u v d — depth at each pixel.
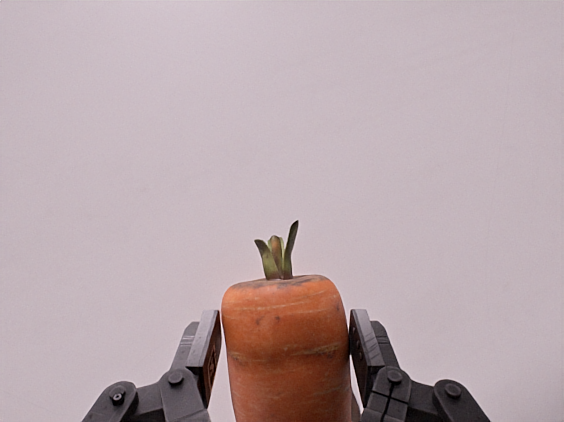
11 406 0.185
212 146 0.221
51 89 0.218
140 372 0.195
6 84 0.216
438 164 0.234
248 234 0.214
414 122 0.238
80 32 0.226
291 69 0.236
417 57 0.247
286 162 0.224
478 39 0.255
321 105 0.234
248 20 0.239
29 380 0.188
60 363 0.191
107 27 0.229
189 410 0.115
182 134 0.221
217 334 0.163
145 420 0.120
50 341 0.193
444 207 0.229
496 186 0.236
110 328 0.197
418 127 0.238
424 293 0.218
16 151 0.209
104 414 0.113
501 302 0.222
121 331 0.197
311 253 0.216
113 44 0.227
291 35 0.241
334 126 0.232
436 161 0.234
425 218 0.227
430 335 0.214
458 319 0.217
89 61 0.223
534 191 0.238
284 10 0.244
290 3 0.245
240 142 0.224
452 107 0.243
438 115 0.241
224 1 0.240
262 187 0.220
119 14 0.231
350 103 0.236
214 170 0.219
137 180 0.213
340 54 0.242
